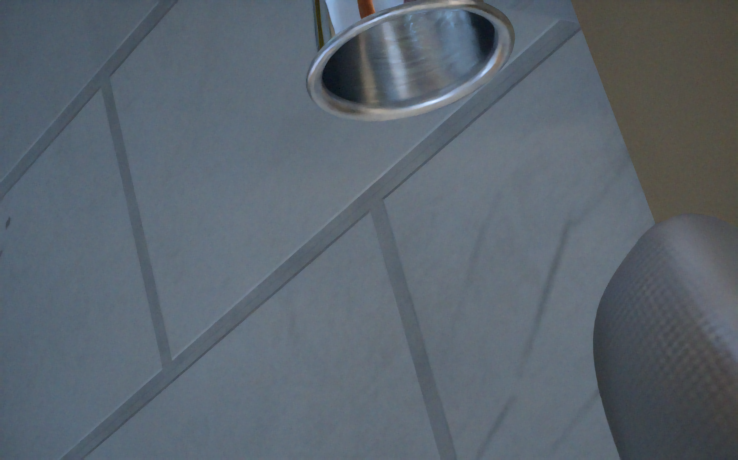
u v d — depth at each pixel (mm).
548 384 817
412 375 890
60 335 1157
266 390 982
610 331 179
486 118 863
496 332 846
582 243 808
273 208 990
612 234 794
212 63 1048
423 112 439
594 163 806
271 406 977
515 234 841
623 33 473
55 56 1192
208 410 1023
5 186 1231
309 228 964
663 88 456
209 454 1018
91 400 1122
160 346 1066
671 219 182
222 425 1011
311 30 976
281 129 990
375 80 439
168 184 1074
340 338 936
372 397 912
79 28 1170
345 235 939
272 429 975
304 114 975
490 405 845
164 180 1077
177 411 1047
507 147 850
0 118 1244
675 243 176
